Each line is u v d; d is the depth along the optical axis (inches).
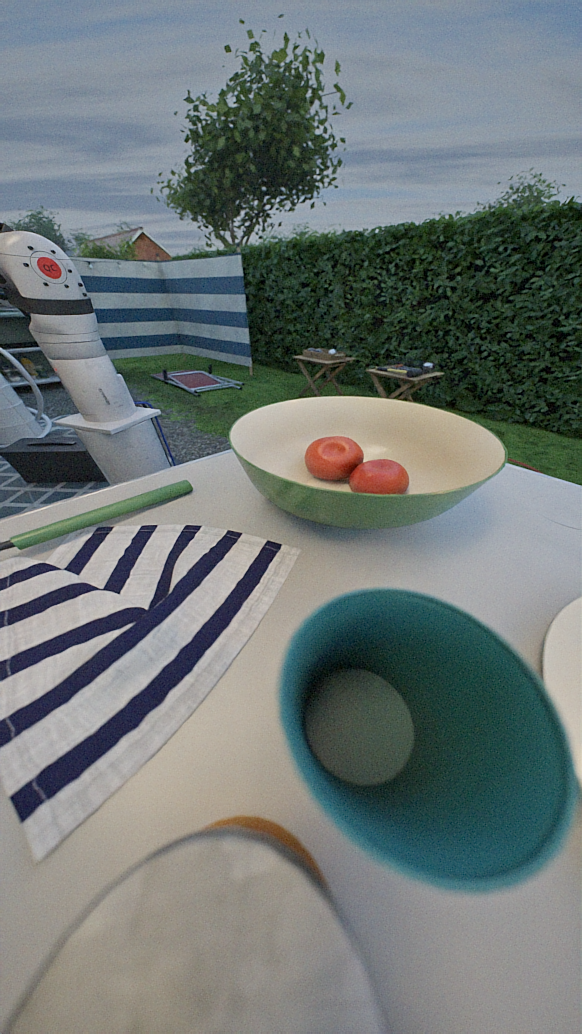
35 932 4.10
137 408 25.58
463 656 4.45
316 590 8.89
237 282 108.29
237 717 6.20
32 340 111.73
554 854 2.35
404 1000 3.73
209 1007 2.44
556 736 3.08
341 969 2.61
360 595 4.52
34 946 4.01
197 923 2.78
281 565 9.62
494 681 3.99
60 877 4.48
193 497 12.88
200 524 11.38
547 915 4.25
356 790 4.68
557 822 2.54
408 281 86.36
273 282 122.11
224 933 2.74
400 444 14.59
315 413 14.65
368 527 9.12
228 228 578.70
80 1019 2.41
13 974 3.84
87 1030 2.37
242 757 5.67
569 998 3.75
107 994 2.50
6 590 8.46
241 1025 2.39
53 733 5.89
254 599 8.54
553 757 2.99
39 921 4.17
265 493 9.76
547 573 9.54
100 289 122.79
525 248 65.64
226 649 7.32
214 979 2.55
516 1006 3.70
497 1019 3.64
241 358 130.74
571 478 61.13
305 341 123.31
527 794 2.94
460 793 3.69
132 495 12.96
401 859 2.43
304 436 15.02
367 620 5.11
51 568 9.06
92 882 4.45
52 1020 2.41
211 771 5.50
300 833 4.87
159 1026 2.38
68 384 20.49
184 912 2.84
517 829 2.68
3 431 65.29
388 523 8.80
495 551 10.34
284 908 2.87
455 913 4.26
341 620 4.85
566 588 9.06
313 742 5.76
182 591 7.90
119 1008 2.44
